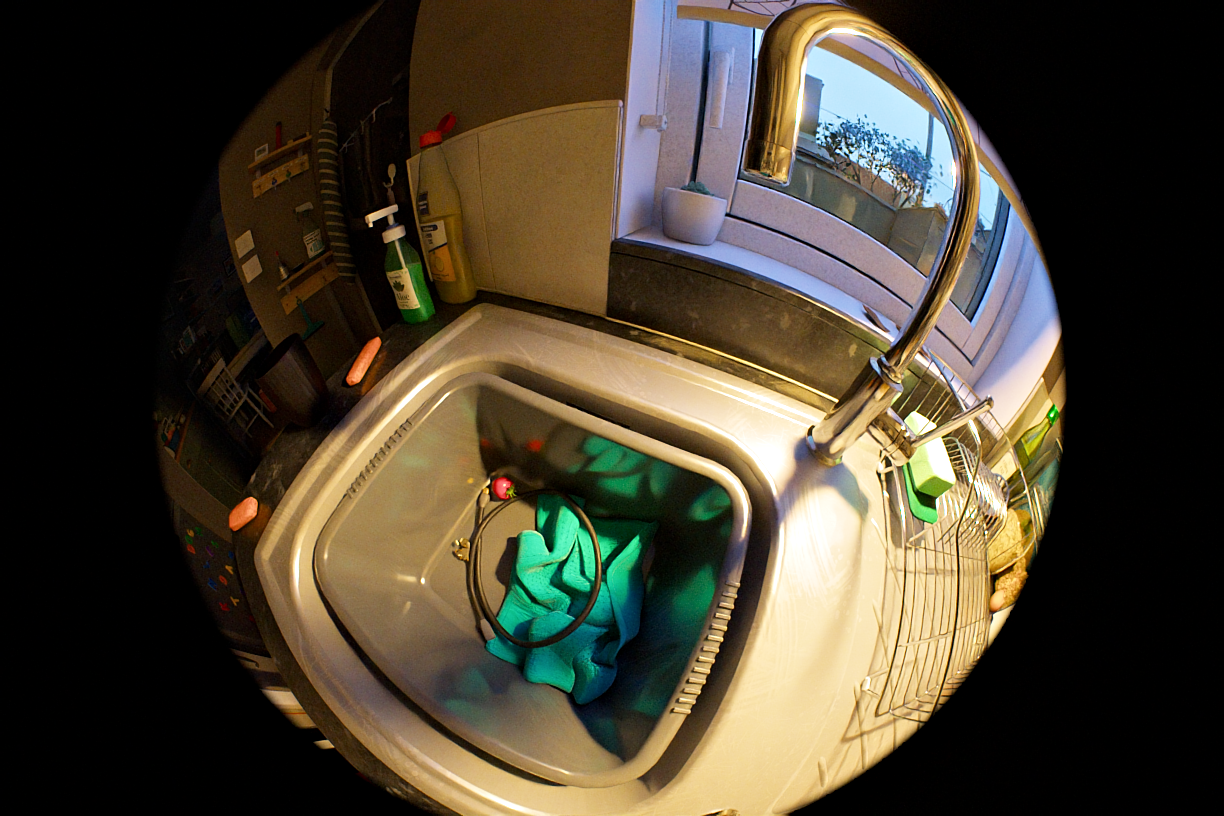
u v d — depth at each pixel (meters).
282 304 0.443
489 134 0.195
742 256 0.273
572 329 0.303
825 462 0.192
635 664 0.153
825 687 0.054
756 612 0.118
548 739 0.066
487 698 0.091
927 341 0.209
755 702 0.065
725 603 0.127
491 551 0.266
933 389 0.153
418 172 0.255
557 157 0.204
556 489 0.305
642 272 0.267
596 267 0.288
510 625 0.202
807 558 0.137
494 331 0.309
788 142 0.059
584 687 0.139
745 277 0.221
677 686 0.090
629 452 0.223
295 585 0.065
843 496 0.170
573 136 0.182
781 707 0.055
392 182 0.363
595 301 0.323
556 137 0.186
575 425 0.233
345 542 0.134
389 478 0.188
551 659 0.169
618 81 0.128
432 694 0.064
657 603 0.211
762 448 0.209
